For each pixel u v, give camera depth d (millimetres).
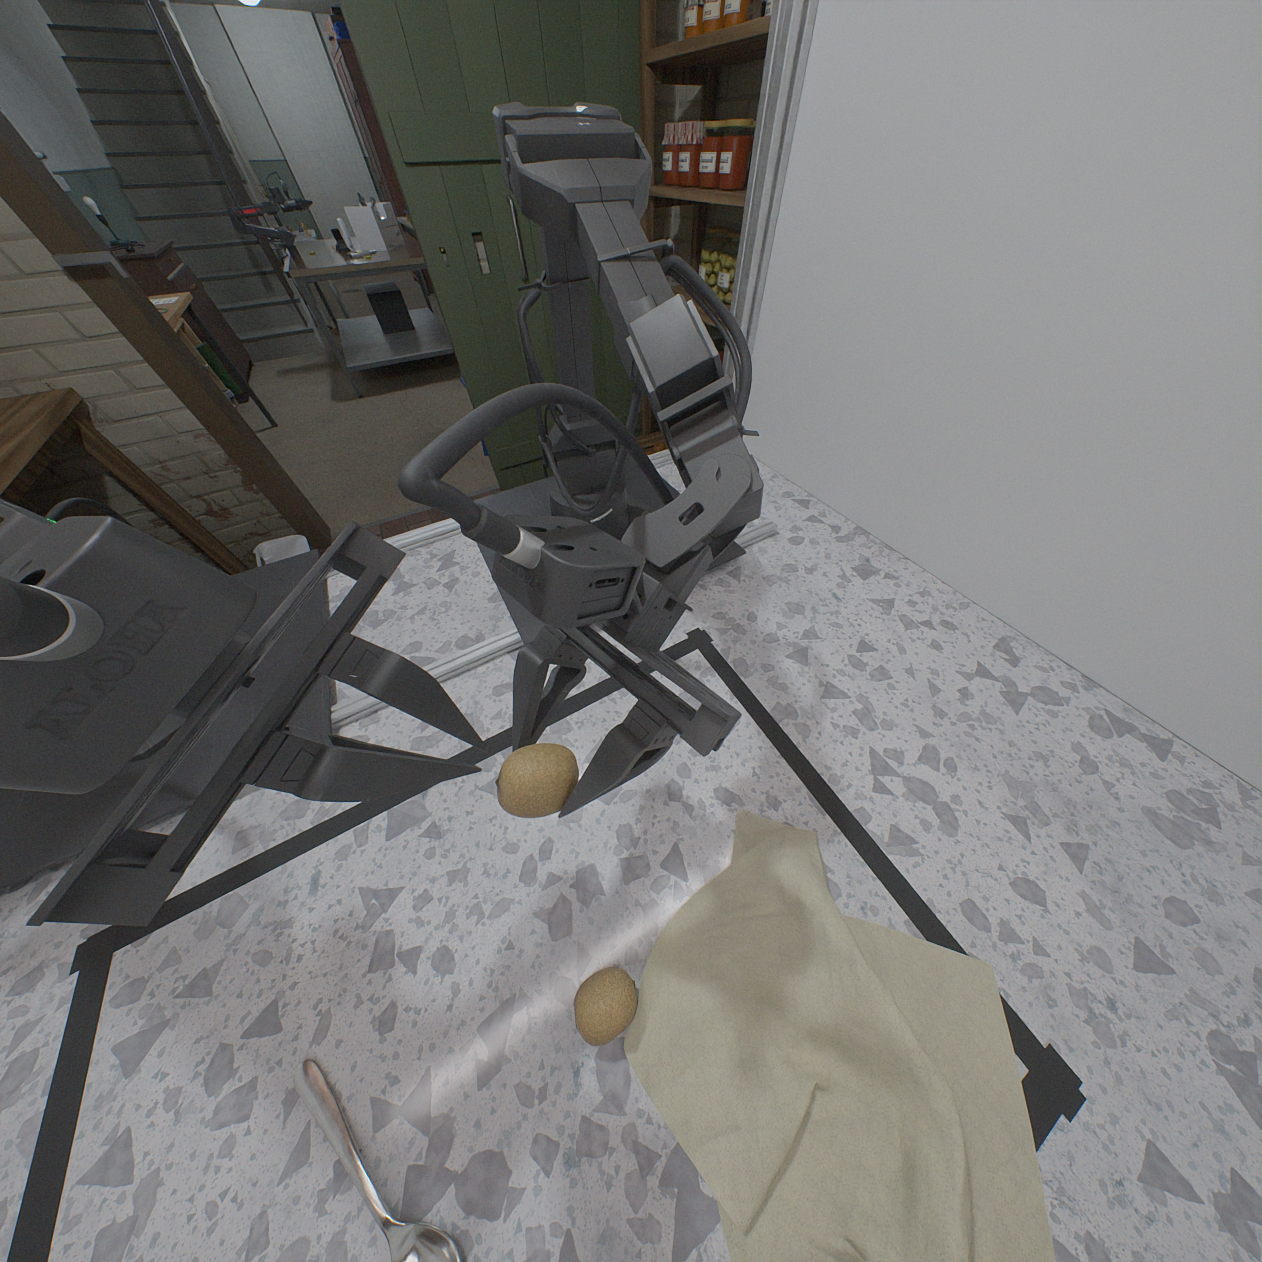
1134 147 330
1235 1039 300
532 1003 318
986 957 332
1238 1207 253
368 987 326
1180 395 359
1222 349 332
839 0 453
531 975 329
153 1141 277
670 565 215
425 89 1163
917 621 563
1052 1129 274
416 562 660
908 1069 260
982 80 386
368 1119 282
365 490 2241
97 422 1303
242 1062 300
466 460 2439
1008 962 330
